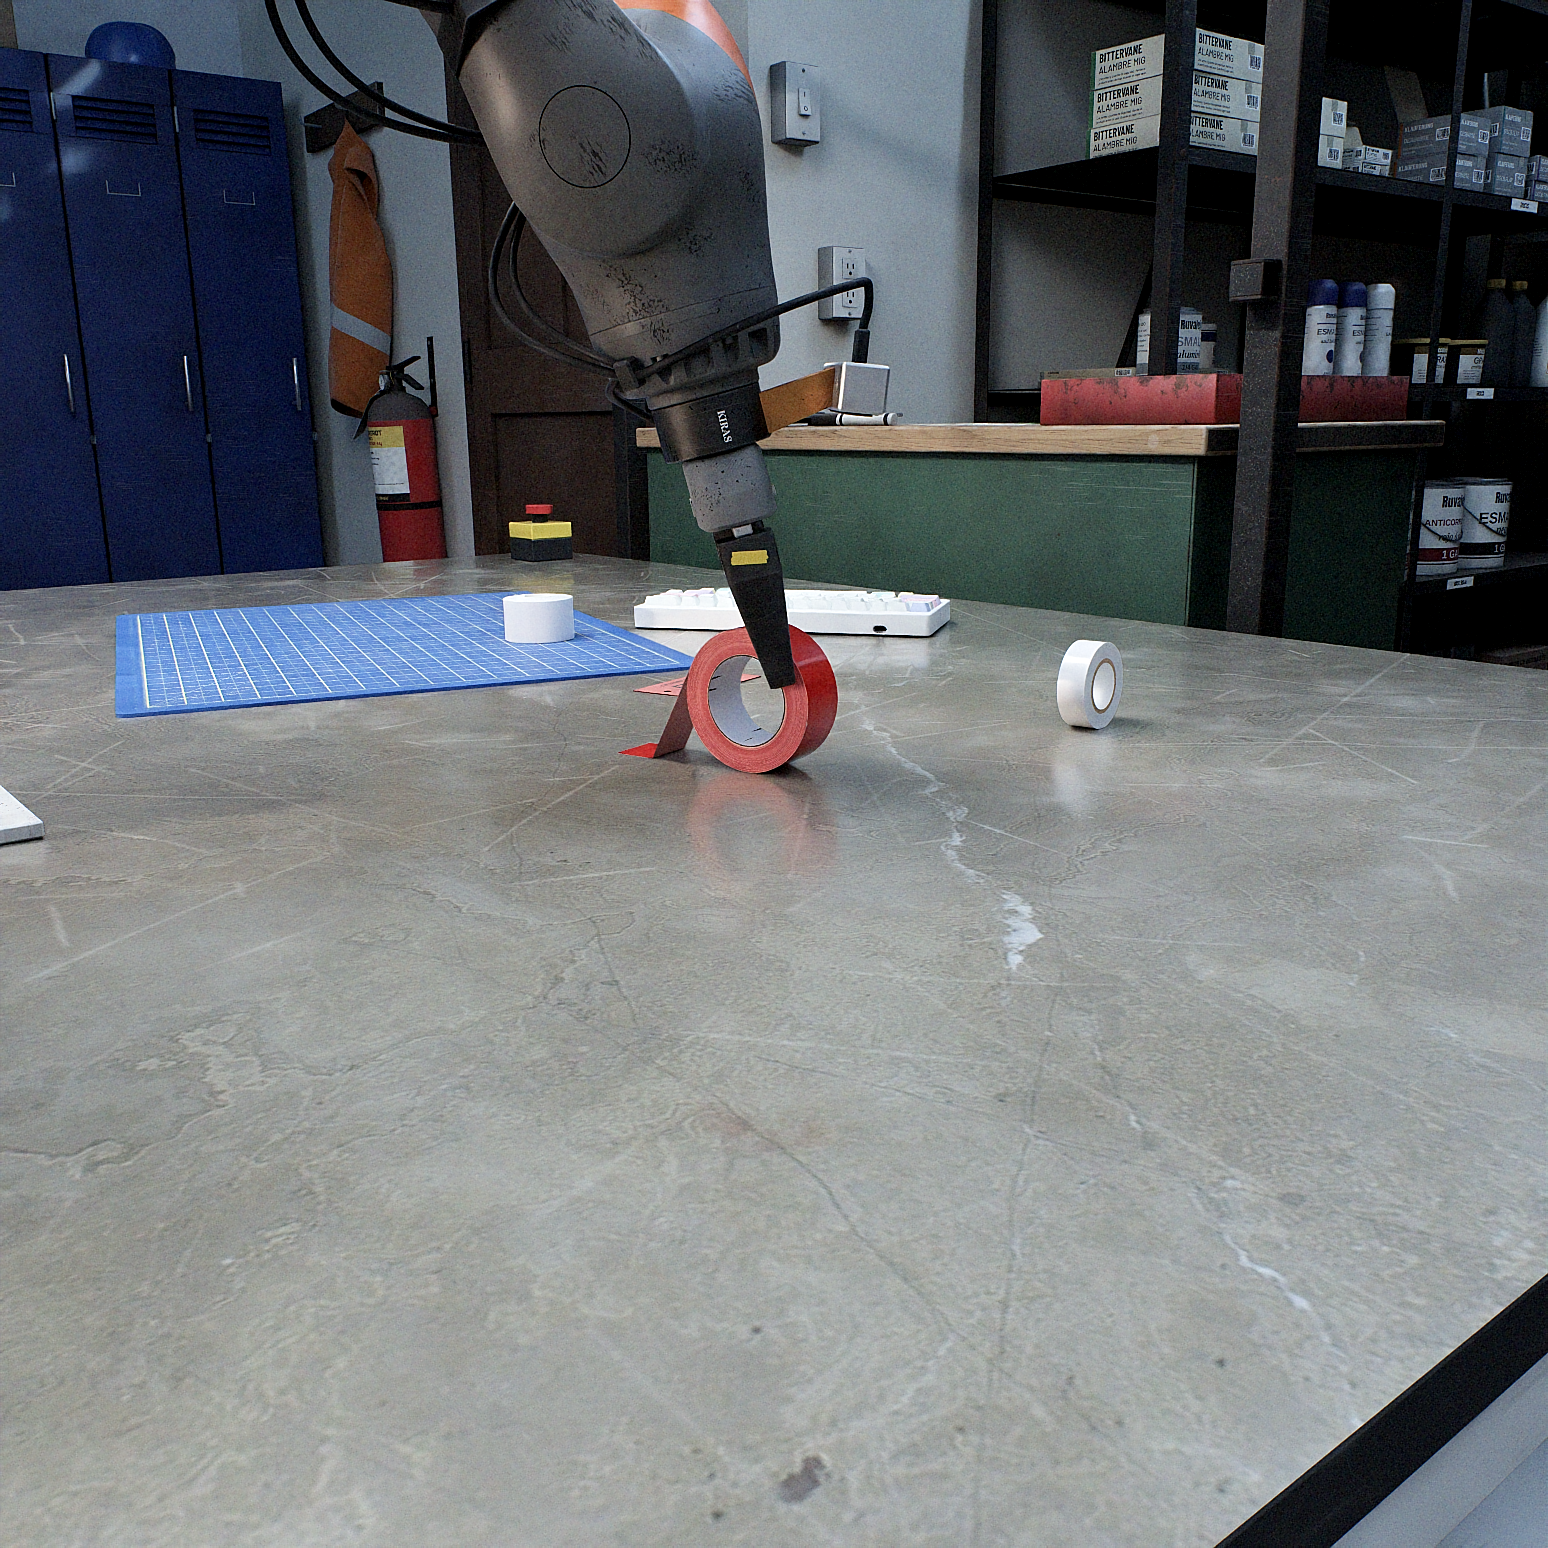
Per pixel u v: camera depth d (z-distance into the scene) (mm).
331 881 641
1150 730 927
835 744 898
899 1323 323
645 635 1364
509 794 787
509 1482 276
